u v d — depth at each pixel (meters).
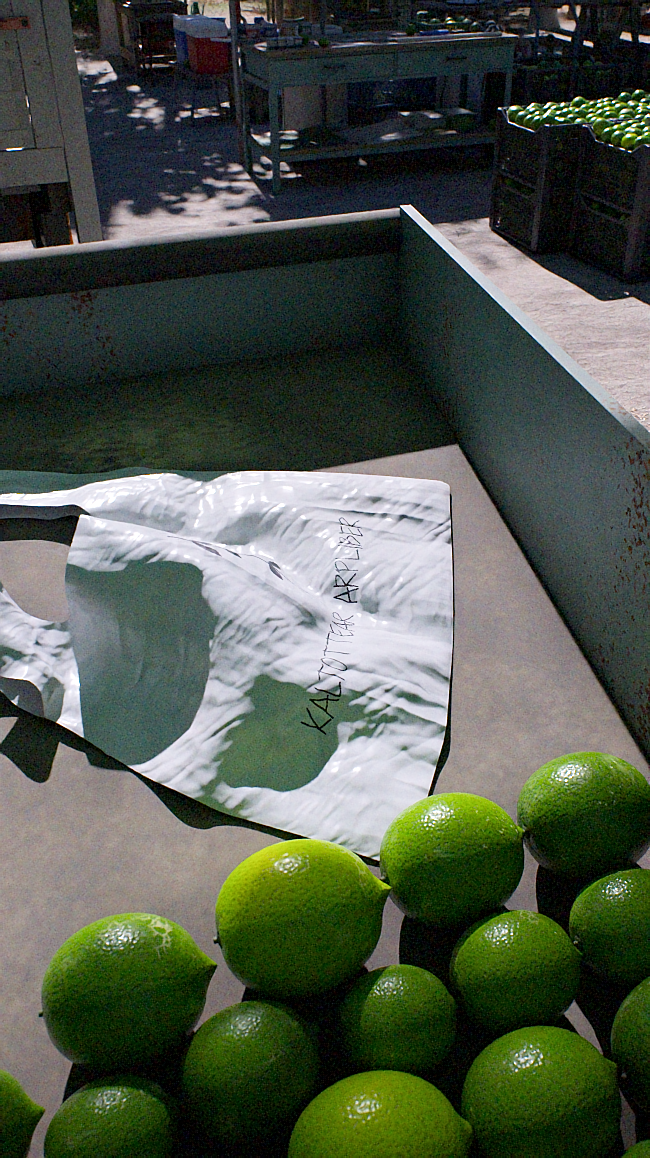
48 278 0.844
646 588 0.589
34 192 3.270
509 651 0.682
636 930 0.476
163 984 0.440
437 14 12.737
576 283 4.493
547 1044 0.428
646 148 4.152
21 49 2.674
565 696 0.653
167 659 0.643
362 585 0.709
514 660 0.676
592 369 3.667
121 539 0.645
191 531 0.762
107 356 0.911
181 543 0.651
